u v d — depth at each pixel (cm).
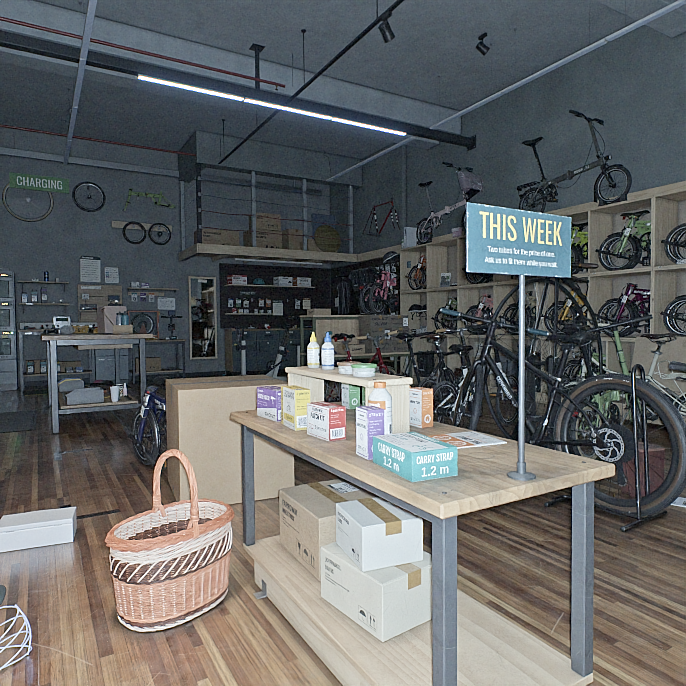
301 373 179.1
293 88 628.5
